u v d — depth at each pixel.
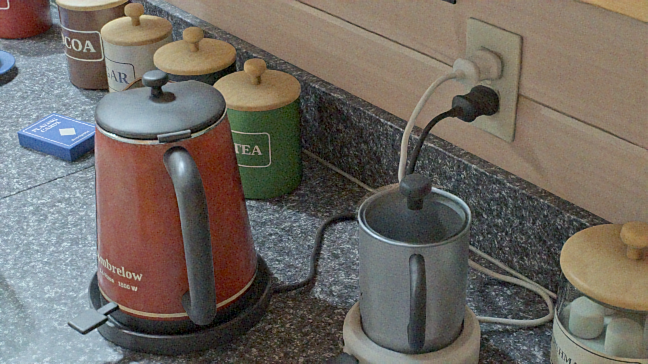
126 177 0.911
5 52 1.578
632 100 0.911
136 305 0.964
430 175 1.133
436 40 1.085
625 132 0.929
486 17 1.017
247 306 1.013
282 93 1.173
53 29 1.694
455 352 0.897
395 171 1.180
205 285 0.883
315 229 1.157
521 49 0.992
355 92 1.227
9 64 1.539
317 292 1.055
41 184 1.258
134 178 0.908
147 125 0.897
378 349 0.902
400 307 0.873
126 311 0.974
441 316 0.881
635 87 0.903
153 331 0.973
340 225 1.163
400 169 0.992
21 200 1.224
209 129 0.912
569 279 0.806
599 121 0.948
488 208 1.076
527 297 1.041
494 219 1.074
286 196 1.220
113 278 0.968
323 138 1.273
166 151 0.896
